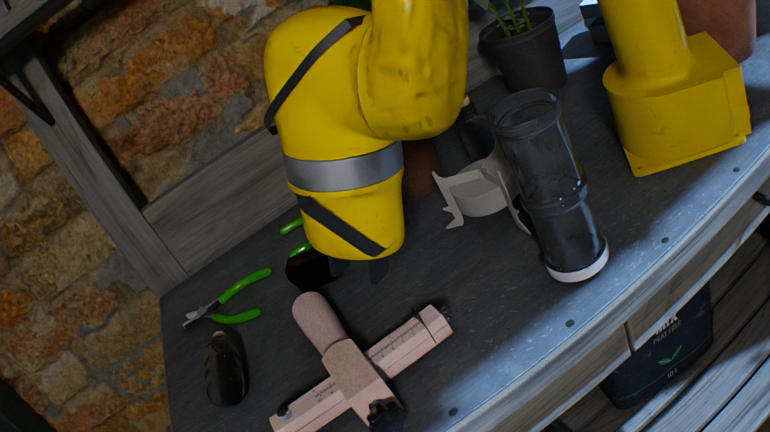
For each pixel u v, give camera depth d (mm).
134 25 754
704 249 501
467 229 589
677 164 498
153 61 784
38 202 785
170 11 781
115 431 950
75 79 753
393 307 545
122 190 746
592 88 700
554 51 711
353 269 631
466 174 560
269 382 538
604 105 652
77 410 909
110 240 842
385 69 296
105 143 800
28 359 851
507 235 549
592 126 629
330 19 319
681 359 920
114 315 888
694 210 441
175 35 781
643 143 514
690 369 940
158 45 777
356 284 605
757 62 556
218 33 817
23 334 840
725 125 466
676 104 467
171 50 786
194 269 821
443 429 399
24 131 740
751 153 452
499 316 467
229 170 793
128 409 955
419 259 588
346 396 413
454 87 311
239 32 830
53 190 782
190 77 814
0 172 737
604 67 731
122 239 767
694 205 446
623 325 490
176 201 780
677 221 443
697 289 518
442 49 296
